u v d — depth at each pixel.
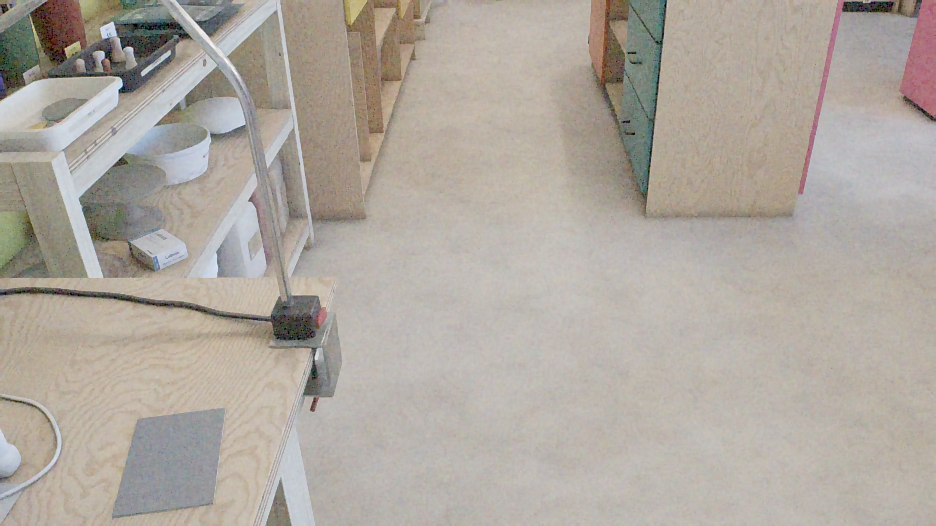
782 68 2.426
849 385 1.920
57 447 0.740
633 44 2.815
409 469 1.725
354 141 2.614
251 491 0.693
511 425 1.838
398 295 2.336
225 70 0.743
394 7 3.642
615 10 3.534
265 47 2.244
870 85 3.899
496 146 3.315
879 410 1.838
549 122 3.544
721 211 2.701
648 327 2.160
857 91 3.822
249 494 0.690
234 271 2.088
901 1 5.201
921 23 3.502
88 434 0.761
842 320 2.159
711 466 1.704
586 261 2.476
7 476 0.708
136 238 1.580
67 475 0.713
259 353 0.869
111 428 0.768
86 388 0.823
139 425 0.768
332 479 1.704
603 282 2.366
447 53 4.564
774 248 2.513
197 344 0.887
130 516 0.670
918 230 2.590
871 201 2.784
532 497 1.645
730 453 1.736
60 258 1.151
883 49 4.453
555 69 4.237
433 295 2.331
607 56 3.648
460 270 2.450
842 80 3.974
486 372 2.011
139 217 1.689
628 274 2.402
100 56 1.438
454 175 3.070
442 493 1.662
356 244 2.613
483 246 2.577
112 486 0.701
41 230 1.126
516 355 2.069
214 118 2.107
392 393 1.949
